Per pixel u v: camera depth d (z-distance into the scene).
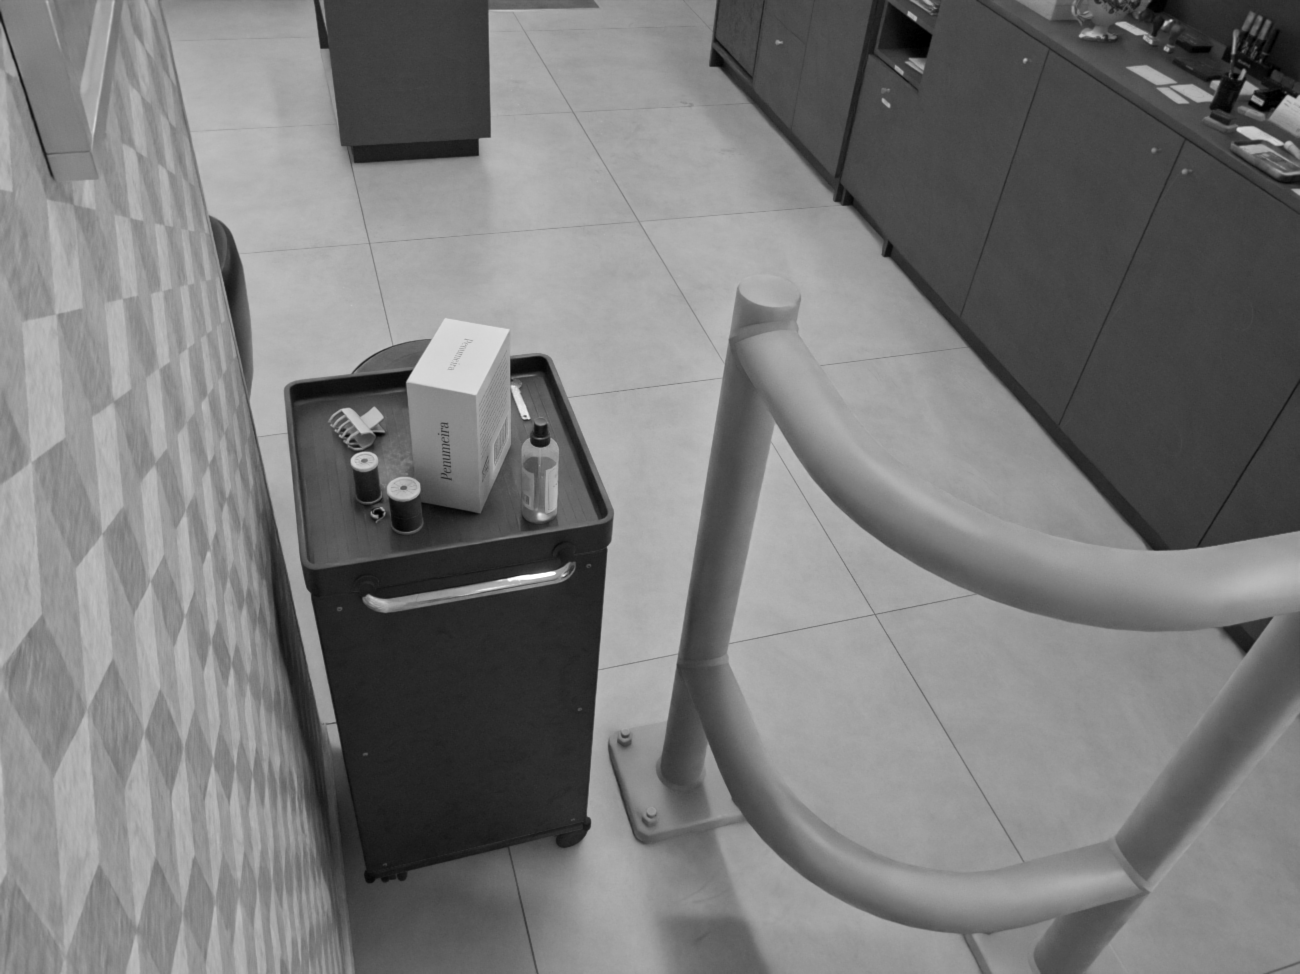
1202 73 2.446
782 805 1.514
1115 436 2.574
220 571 0.869
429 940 1.731
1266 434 2.156
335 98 3.532
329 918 1.454
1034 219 2.744
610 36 4.863
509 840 1.750
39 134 0.477
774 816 1.507
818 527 2.535
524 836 1.757
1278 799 2.066
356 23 3.395
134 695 0.496
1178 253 2.304
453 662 1.394
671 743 1.871
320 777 1.711
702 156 4.000
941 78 3.043
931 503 1.053
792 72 3.929
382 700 1.402
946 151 3.071
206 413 0.936
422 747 1.499
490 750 1.555
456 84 3.622
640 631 2.252
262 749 0.973
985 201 2.930
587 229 3.517
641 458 2.672
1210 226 2.212
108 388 0.542
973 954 1.787
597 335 3.061
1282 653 1.183
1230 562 1.023
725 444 1.406
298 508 1.272
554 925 1.766
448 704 1.451
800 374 1.203
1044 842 1.955
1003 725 2.145
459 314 3.085
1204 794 1.344
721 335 3.113
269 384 2.773
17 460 0.372
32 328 0.417
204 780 0.647
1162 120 2.291
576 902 1.799
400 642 1.335
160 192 0.855
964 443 2.823
